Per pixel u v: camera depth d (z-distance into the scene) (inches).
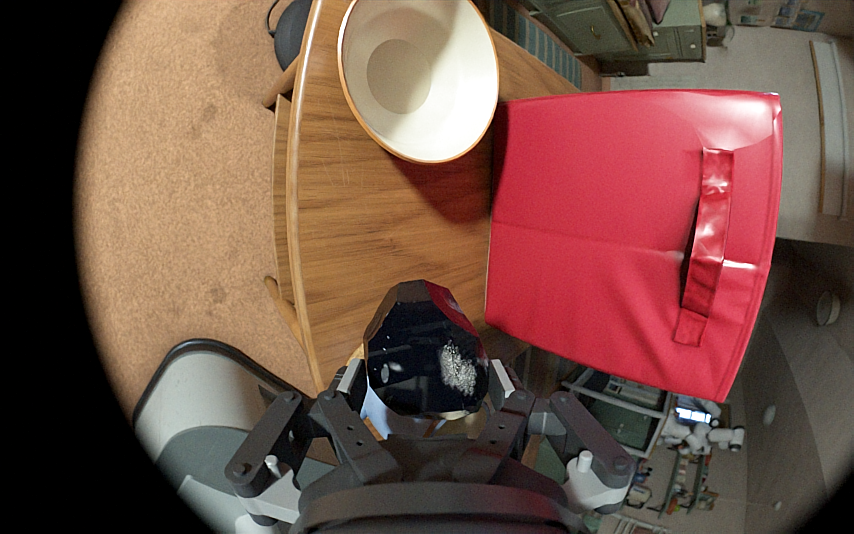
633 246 9.04
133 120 8.49
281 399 3.17
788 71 48.08
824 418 32.85
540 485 2.49
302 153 6.40
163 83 10.21
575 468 2.97
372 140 8.12
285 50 18.12
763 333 108.77
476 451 2.81
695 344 7.60
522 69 13.92
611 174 9.30
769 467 44.65
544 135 10.75
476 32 8.70
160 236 11.61
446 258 11.20
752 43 53.44
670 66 69.48
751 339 124.37
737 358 6.63
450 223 11.20
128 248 8.87
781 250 116.36
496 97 9.44
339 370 4.88
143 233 10.21
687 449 63.32
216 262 16.03
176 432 5.47
